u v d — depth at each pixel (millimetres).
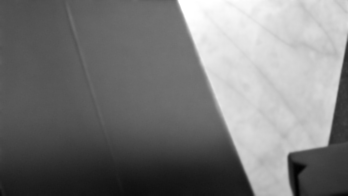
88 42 85
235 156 80
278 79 238
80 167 78
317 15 247
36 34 85
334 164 87
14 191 76
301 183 83
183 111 82
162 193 77
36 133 80
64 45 85
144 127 81
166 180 78
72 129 80
